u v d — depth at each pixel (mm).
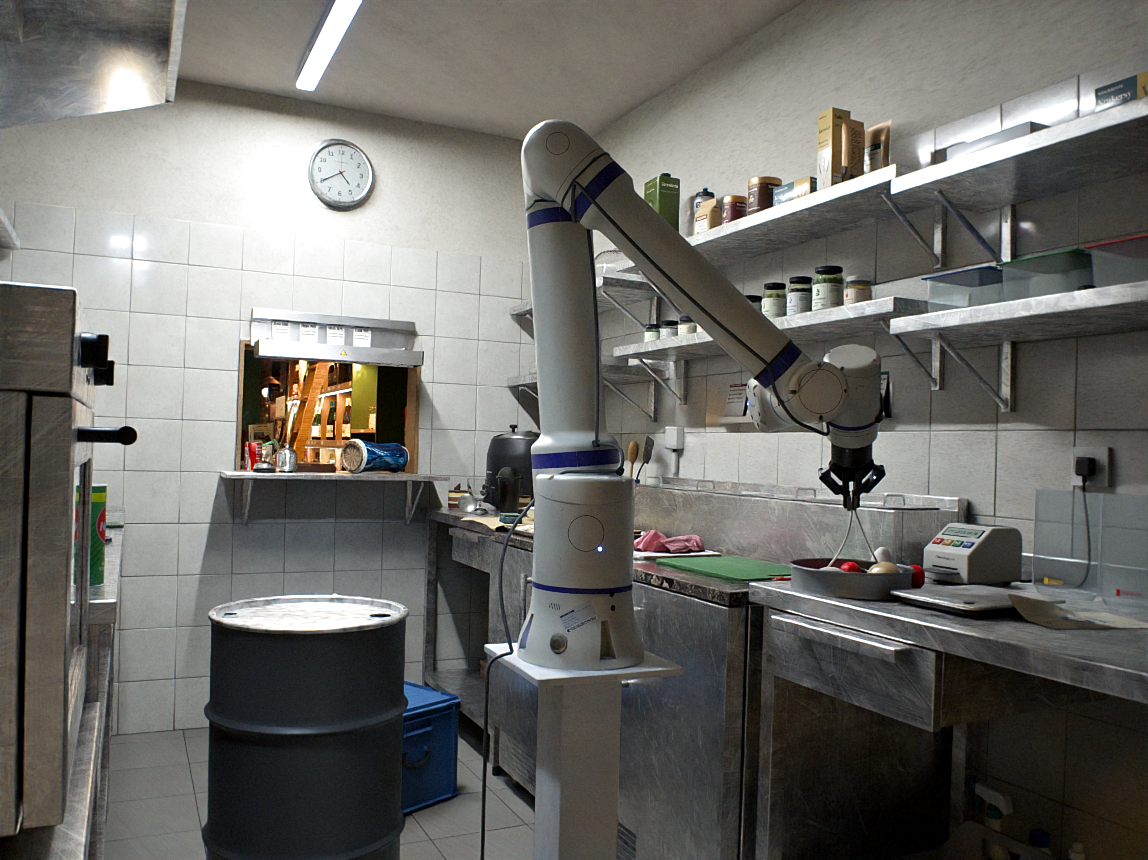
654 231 1463
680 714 2037
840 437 1662
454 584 4049
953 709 1484
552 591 1379
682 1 2841
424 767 2877
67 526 891
